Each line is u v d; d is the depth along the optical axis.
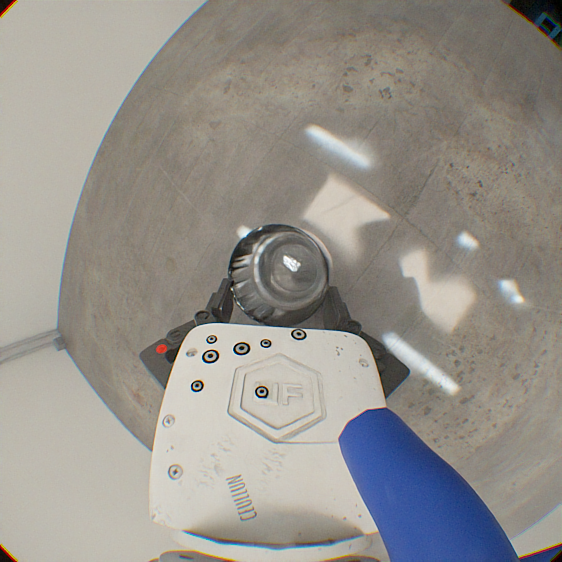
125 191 0.303
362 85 0.200
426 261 0.218
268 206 0.251
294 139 0.232
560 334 0.168
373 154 0.214
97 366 0.401
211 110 0.249
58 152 0.238
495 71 0.139
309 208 0.241
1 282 0.232
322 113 0.219
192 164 0.267
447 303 0.217
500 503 0.209
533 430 0.188
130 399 0.382
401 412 0.247
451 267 0.211
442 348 0.225
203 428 0.067
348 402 0.082
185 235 0.283
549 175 0.148
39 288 0.342
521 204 0.172
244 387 0.085
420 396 0.238
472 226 0.197
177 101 0.259
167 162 0.276
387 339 0.240
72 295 0.389
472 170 0.186
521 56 0.107
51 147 0.219
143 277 0.314
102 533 0.162
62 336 0.442
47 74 0.122
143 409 0.375
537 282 0.178
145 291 0.317
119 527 0.197
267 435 0.068
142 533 0.215
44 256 0.324
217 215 0.268
